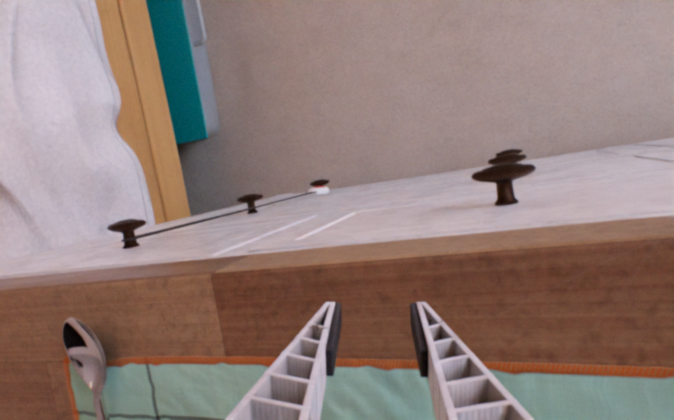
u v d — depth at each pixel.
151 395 0.234
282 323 0.200
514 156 0.531
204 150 1.380
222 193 1.381
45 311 0.254
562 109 1.020
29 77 0.741
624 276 0.149
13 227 0.749
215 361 0.215
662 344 0.149
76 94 0.797
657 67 0.949
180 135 1.261
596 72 0.987
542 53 1.017
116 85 0.871
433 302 0.174
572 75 1.003
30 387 0.268
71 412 0.258
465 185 0.554
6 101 0.718
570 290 0.156
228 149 1.349
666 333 0.148
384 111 1.163
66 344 0.239
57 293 0.248
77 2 0.821
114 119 0.880
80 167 0.810
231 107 1.324
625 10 0.954
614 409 0.156
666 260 0.144
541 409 0.165
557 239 0.162
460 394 0.097
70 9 0.805
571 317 0.157
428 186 0.640
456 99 1.096
